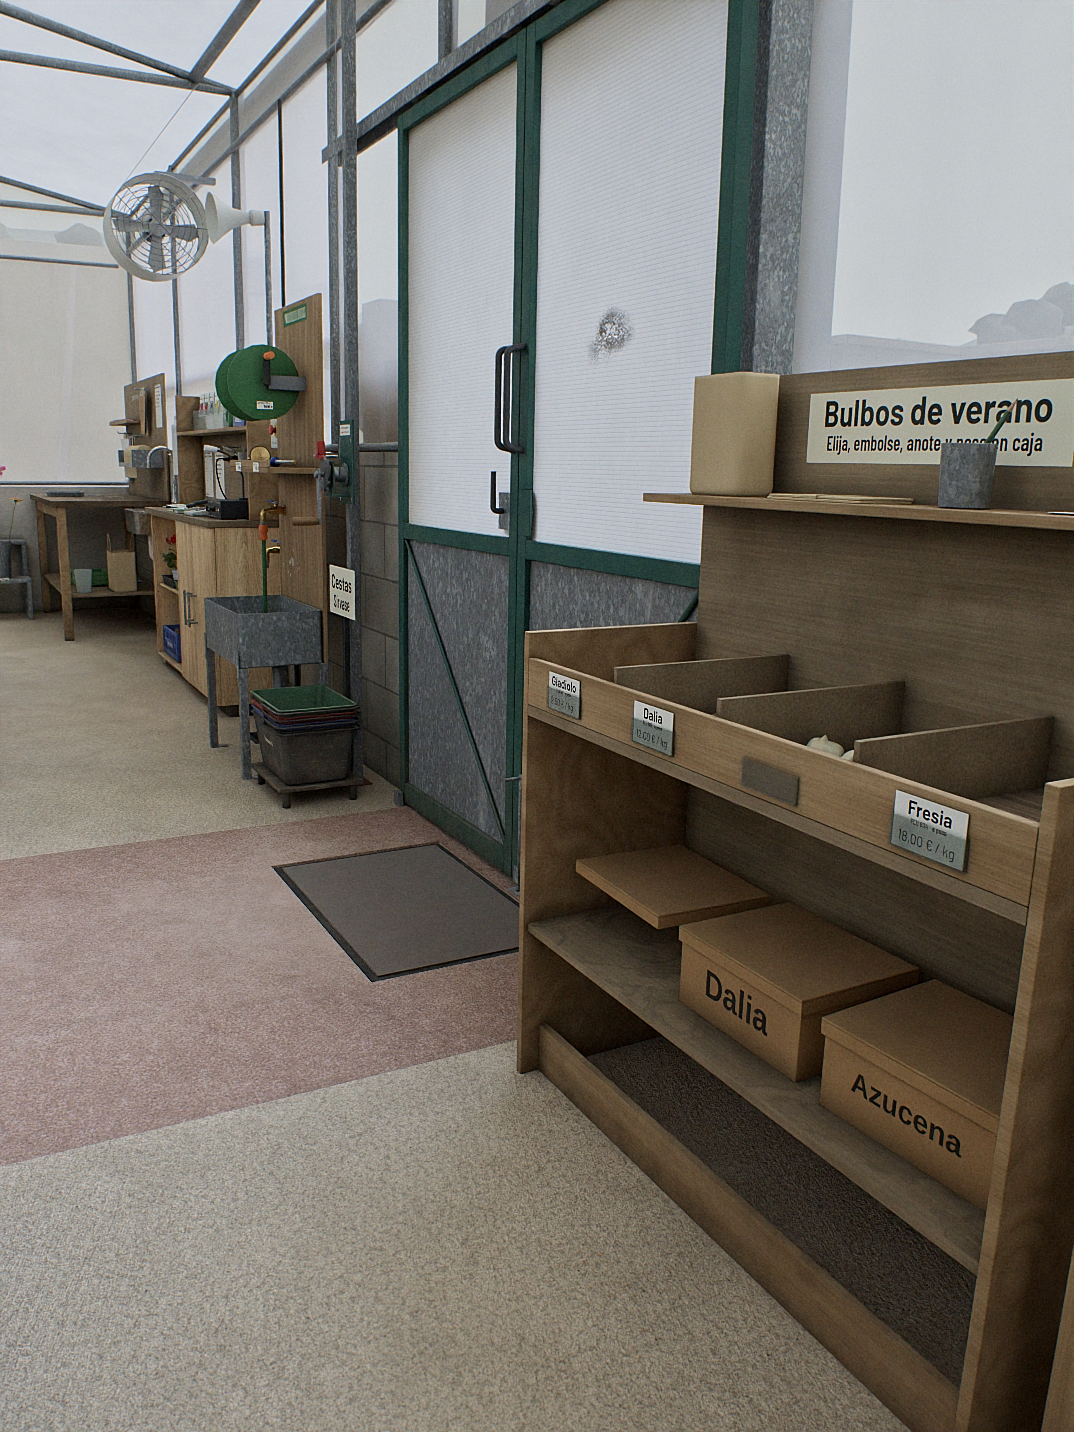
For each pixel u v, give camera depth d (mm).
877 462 1697
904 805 1222
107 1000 2411
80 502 7040
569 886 2121
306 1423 1346
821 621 1838
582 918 2115
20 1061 2153
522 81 2710
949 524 1588
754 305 2135
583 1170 1863
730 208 2077
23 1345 1452
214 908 2928
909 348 1937
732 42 2027
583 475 2662
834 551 1796
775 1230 1571
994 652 1540
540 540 2876
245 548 4986
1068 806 1062
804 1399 1398
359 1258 1640
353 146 3621
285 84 4827
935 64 1827
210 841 3445
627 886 1928
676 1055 2240
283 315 4256
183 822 3620
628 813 2153
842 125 2023
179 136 6366
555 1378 1426
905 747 1336
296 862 3284
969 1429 1218
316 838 3496
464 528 3273
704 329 2210
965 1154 1298
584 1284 1597
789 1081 1558
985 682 1558
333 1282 1589
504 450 2898
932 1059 1371
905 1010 1497
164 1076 2117
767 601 1952
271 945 2711
